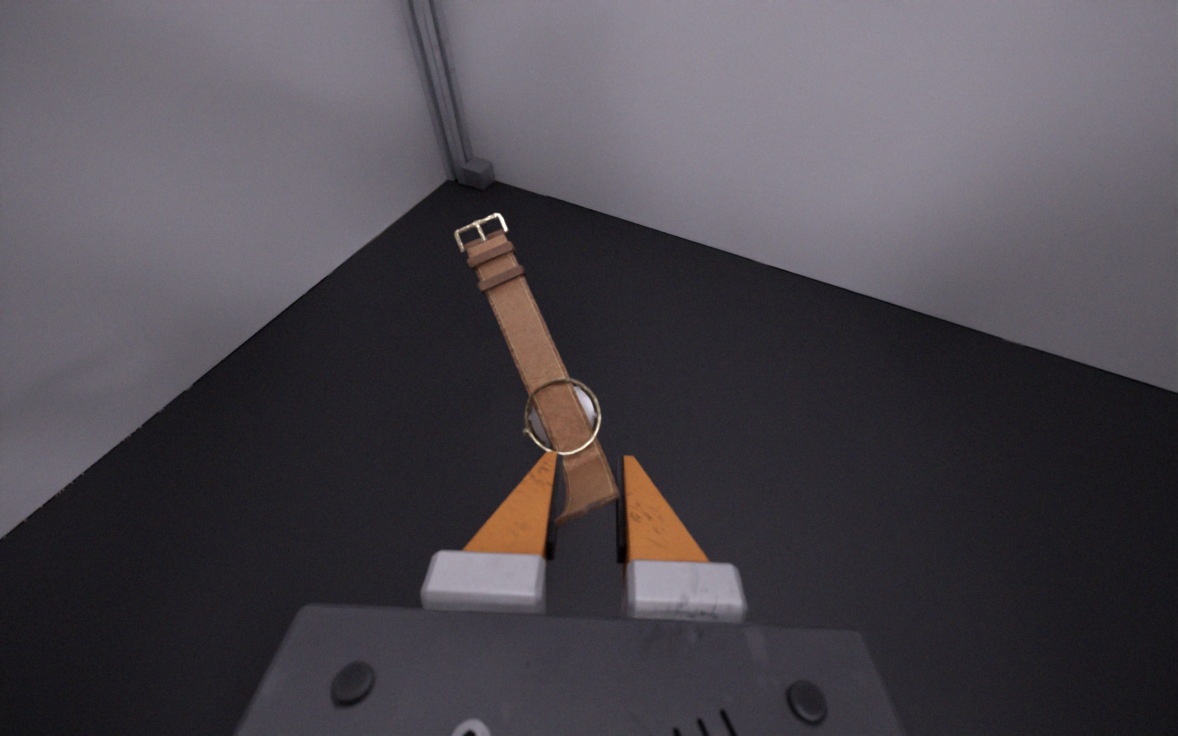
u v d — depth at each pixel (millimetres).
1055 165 390
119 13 343
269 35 430
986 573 370
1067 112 365
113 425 432
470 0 520
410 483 416
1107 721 316
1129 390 467
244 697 327
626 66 492
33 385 374
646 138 536
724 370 485
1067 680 329
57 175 345
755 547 383
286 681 84
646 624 95
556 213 637
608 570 373
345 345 507
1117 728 314
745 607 106
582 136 572
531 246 598
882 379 477
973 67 372
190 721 319
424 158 635
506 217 633
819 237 523
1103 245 412
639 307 536
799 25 404
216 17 392
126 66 356
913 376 479
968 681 329
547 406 185
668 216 593
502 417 454
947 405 459
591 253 590
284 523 397
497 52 548
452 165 668
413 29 541
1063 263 434
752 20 417
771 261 570
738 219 552
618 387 474
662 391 470
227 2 395
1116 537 385
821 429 445
